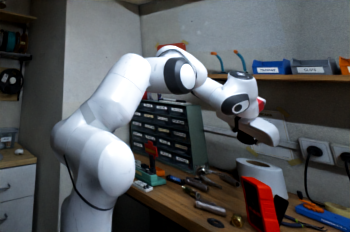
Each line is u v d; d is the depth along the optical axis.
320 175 0.870
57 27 1.472
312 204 0.760
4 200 1.182
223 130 1.160
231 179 0.967
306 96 0.942
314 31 0.959
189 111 1.145
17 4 1.937
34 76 1.633
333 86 0.885
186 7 1.482
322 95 0.905
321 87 0.911
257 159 1.036
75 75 1.333
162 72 0.585
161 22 1.626
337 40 0.899
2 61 1.748
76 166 0.431
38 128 1.429
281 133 0.982
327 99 0.892
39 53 1.635
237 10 1.224
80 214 0.413
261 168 0.899
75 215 0.418
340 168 0.833
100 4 1.594
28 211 1.232
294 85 0.979
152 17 1.703
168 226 1.313
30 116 1.562
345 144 0.829
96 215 0.406
